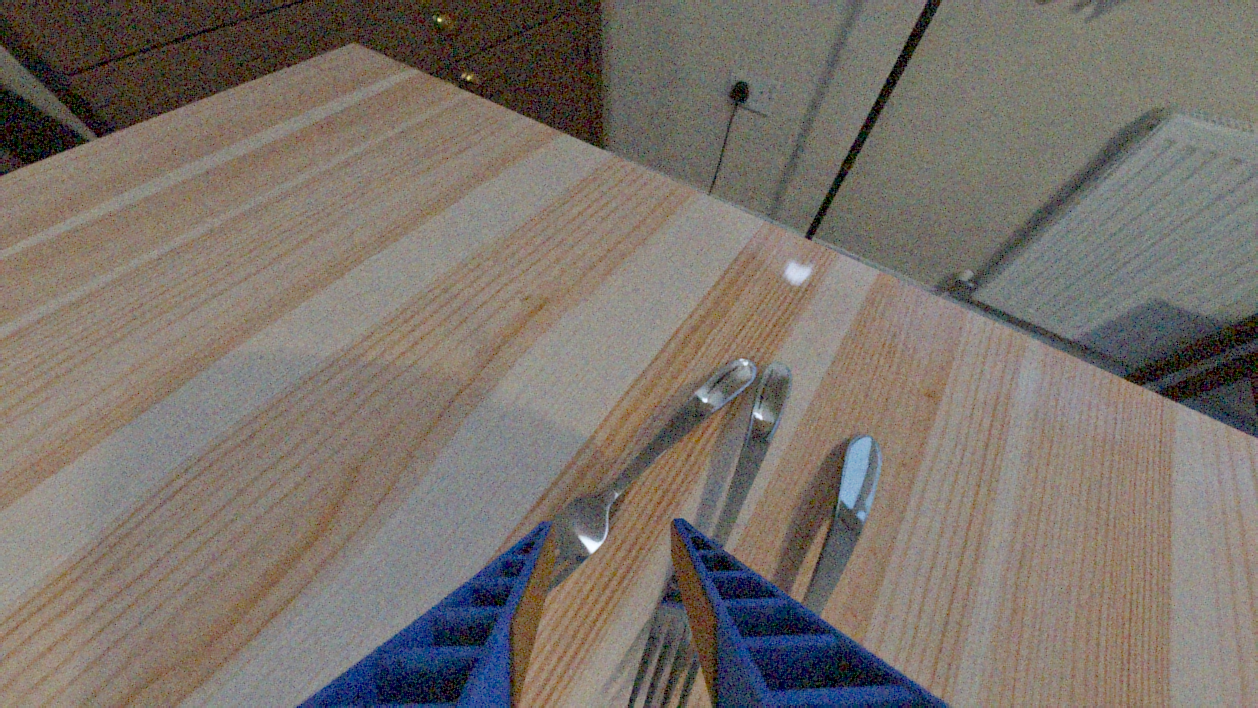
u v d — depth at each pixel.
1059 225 0.914
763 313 0.281
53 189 0.335
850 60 0.981
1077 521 0.211
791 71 1.066
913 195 1.103
